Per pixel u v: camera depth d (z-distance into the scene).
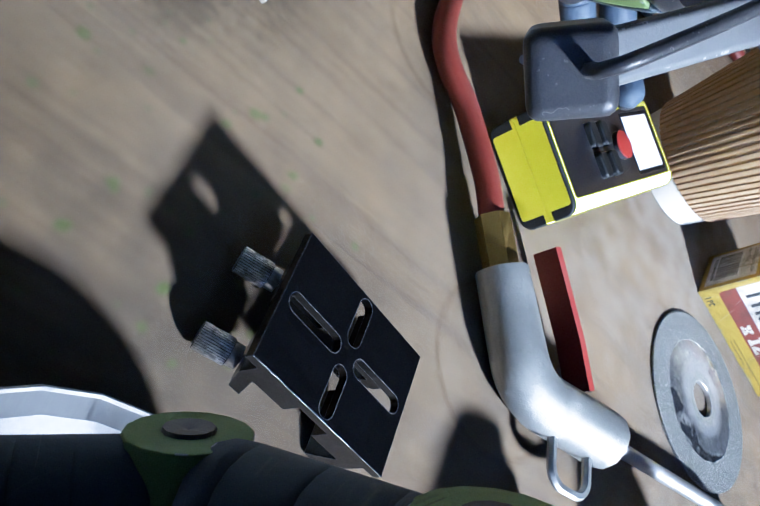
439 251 0.316
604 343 0.386
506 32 0.404
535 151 0.350
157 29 0.249
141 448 0.082
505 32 0.403
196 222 0.238
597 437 0.318
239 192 0.254
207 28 0.264
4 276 0.195
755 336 0.476
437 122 0.340
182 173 0.240
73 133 0.218
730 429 0.454
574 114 0.154
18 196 0.203
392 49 0.332
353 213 0.288
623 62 0.141
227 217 0.247
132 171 0.228
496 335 0.307
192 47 0.257
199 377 0.225
